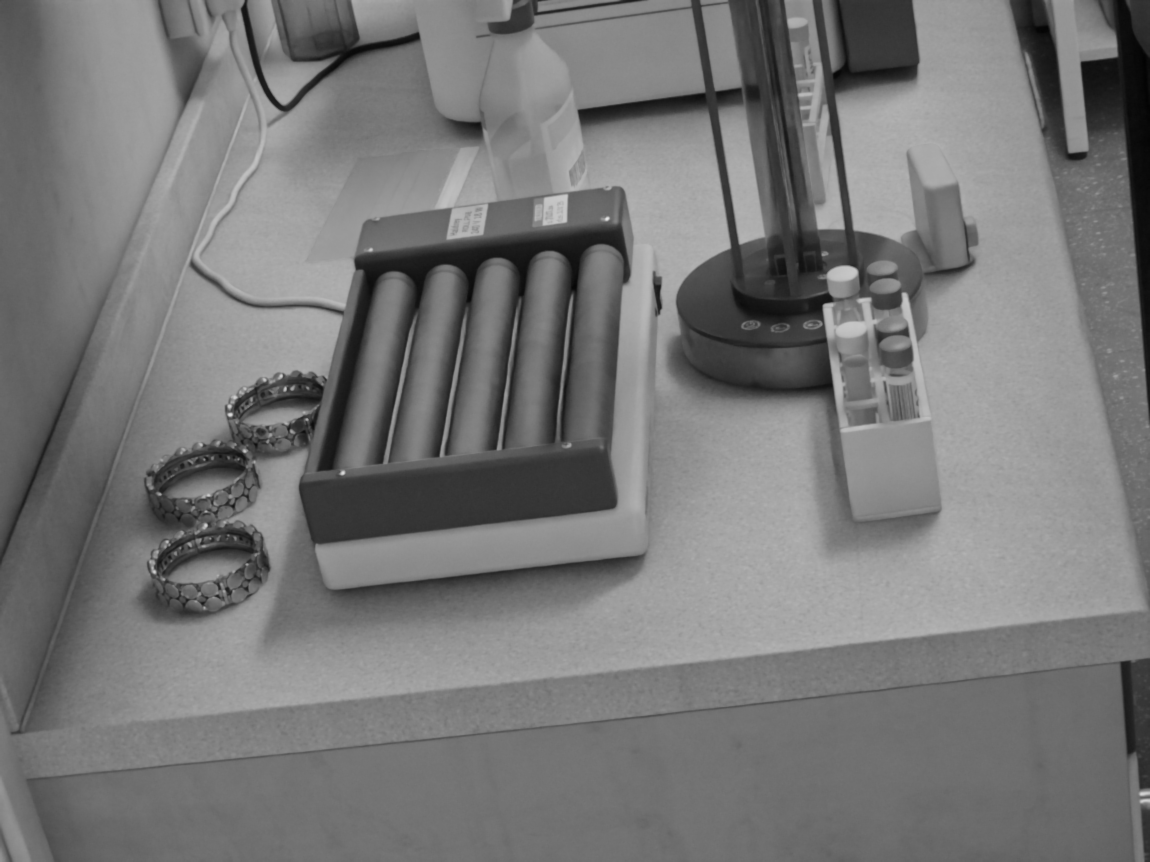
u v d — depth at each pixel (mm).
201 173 2157
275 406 1865
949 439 1686
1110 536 1567
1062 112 4158
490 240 1831
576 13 2123
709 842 1598
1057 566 1551
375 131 2232
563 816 1593
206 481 1794
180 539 1703
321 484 1604
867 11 2115
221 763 1586
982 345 1776
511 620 1598
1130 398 3425
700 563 1616
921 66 2165
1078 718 1541
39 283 1779
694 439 1736
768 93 1707
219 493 1739
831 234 1868
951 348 1779
